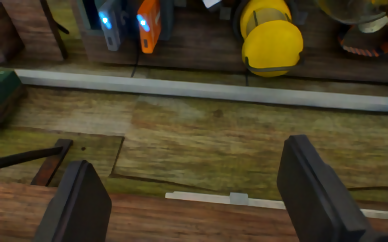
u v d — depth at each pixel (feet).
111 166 1.355
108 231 0.444
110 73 1.941
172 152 1.449
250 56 1.238
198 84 1.678
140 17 1.157
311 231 0.262
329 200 0.230
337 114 1.735
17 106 1.689
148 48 1.272
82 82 1.683
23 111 1.660
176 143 1.491
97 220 0.305
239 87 1.666
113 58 1.921
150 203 0.482
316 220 0.247
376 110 1.628
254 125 1.595
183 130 1.558
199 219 0.462
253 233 0.447
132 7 1.378
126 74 1.938
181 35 1.731
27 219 0.454
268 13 1.390
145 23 1.176
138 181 1.276
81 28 1.761
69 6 2.842
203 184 1.321
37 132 1.496
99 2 1.374
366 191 1.265
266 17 1.407
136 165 1.388
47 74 1.714
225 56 1.819
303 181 0.268
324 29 1.609
